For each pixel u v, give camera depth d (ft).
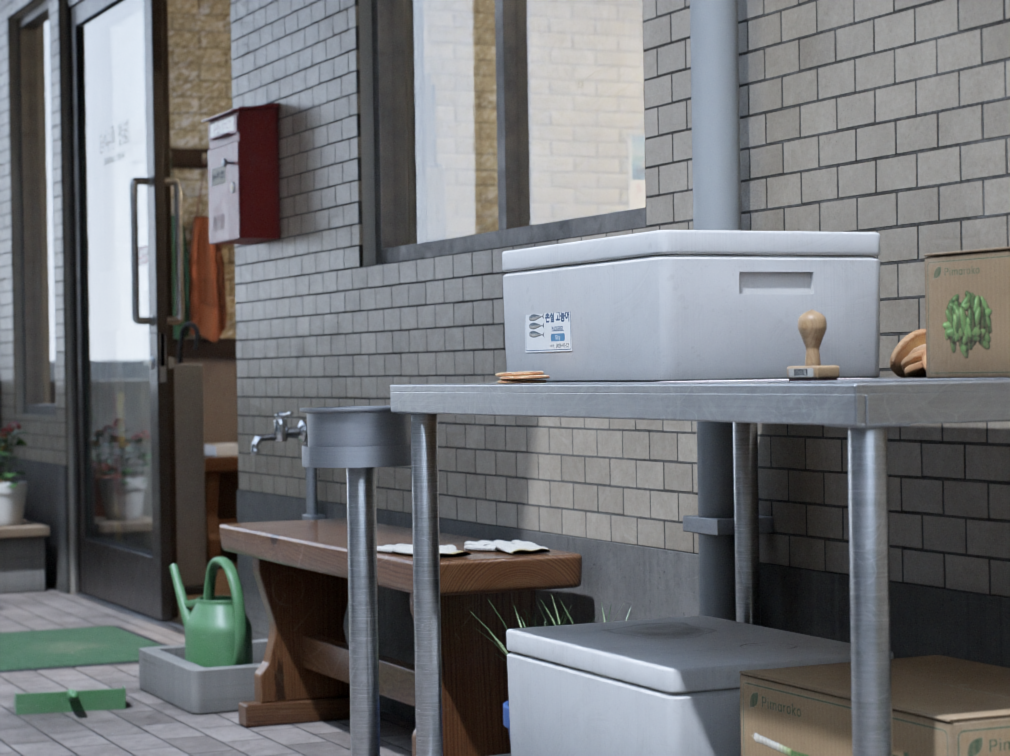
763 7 11.220
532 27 31.503
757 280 9.254
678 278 9.072
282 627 15.685
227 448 28.477
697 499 11.927
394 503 16.024
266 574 15.637
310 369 17.657
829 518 10.735
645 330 9.198
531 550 12.895
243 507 19.269
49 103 28.268
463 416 14.838
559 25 31.678
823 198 10.738
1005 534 9.473
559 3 31.699
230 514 29.642
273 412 18.531
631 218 12.857
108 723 15.865
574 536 13.316
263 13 18.599
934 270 8.146
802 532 10.962
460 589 12.551
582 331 9.738
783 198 11.074
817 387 6.981
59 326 25.675
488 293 14.426
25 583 25.712
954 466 9.799
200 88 29.496
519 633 10.161
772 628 10.166
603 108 31.963
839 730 7.862
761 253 9.237
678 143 12.056
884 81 10.248
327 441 10.625
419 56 16.811
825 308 9.364
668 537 12.233
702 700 8.884
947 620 9.833
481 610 13.024
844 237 9.399
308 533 14.893
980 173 9.592
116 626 21.970
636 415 8.106
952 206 9.782
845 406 6.837
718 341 9.153
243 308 19.241
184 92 29.406
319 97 17.356
